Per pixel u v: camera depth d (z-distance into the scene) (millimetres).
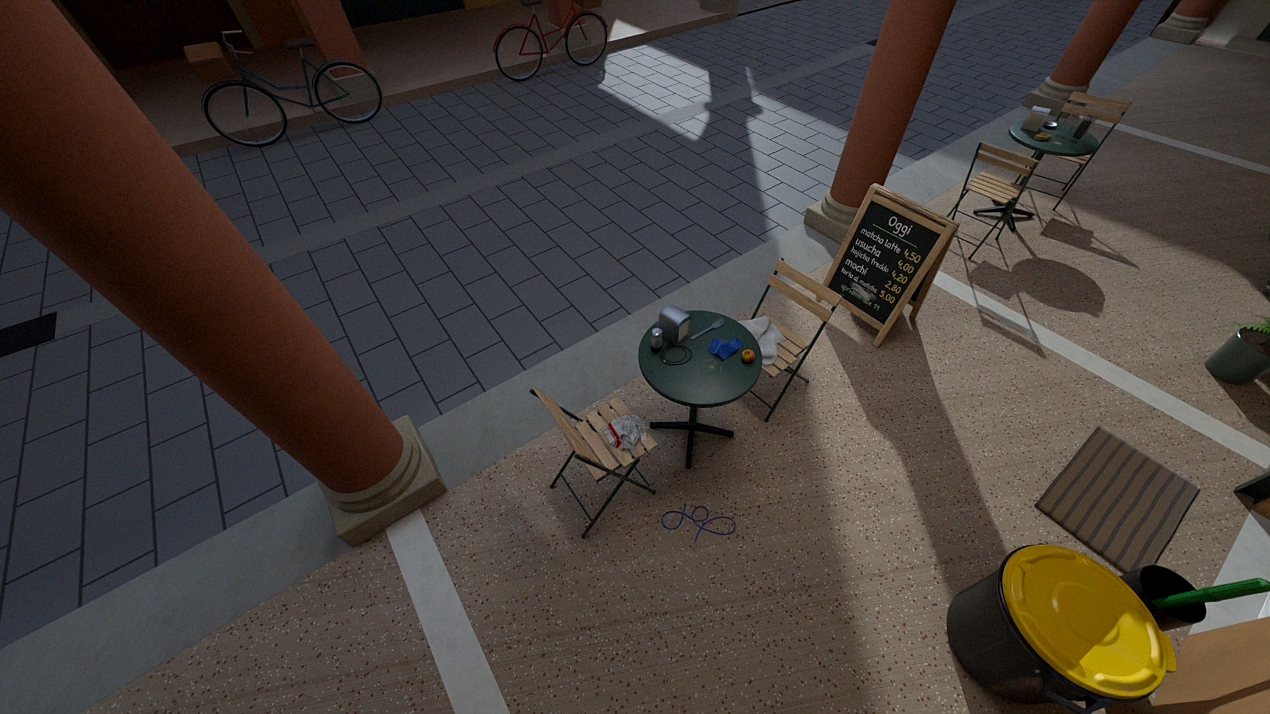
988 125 5500
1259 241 4002
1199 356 3187
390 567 2339
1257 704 1603
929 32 2956
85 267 1260
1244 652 1811
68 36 1082
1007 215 3795
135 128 1203
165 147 1291
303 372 1768
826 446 2759
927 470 2655
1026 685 1784
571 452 2747
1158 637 1626
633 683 2020
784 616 2182
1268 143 5120
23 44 1001
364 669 2064
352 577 2311
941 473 2643
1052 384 3043
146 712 1979
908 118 3389
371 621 2185
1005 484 2598
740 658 2076
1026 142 3686
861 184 3724
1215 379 3060
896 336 3329
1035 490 2575
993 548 2376
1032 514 2488
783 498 2553
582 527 2459
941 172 4812
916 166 4898
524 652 2098
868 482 2610
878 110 3332
